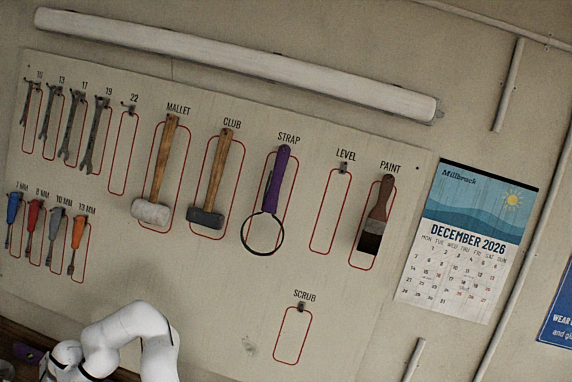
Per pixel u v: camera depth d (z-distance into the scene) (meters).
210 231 1.182
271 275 1.176
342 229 1.128
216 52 1.068
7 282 1.320
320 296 1.166
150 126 1.161
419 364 1.187
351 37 1.081
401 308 1.173
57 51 1.204
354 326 1.165
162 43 1.084
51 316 1.351
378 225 1.062
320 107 1.121
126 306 0.922
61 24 1.116
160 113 1.151
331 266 1.148
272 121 1.111
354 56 1.088
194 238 1.192
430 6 1.027
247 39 1.120
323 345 1.187
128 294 1.252
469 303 1.137
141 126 1.165
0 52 1.233
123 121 1.170
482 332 1.149
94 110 1.178
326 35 1.090
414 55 1.065
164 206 1.141
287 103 1.132
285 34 1.104
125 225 1.218
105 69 1.155
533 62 1.020
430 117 1.022
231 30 1.123
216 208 1.169
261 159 1.131
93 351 0.884
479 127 1.068
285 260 1.164
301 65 1.044
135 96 1.154
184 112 1.141
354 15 1.071
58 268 1.277
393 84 1.043
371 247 1.069
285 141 1.115
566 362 1.125
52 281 1.289
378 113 1.102
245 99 1.114
